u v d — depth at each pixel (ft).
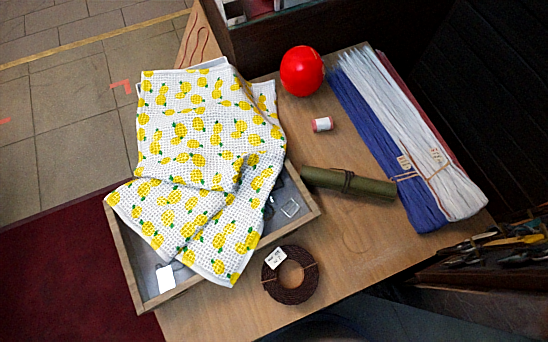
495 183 2.730
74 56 3.889
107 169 3.243
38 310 2.686
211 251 1.539
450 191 1.655
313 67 1.821
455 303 1.180
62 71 3.793
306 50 1.827
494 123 2.502
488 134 2.601
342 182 1.748
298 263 1.676
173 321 1.601
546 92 2.019
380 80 1.967
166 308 1.627
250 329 1.581
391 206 1.832
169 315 1.613
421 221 1.699
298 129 2.056
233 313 1.612
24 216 3.053
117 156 3.303
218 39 2.743
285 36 2.051
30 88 3.703
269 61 2.223
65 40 4.004
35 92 3.670
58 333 2.611
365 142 1.991
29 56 3.896
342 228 1.784
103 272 2.806
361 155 1.971
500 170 2.623
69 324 2.638
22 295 2.737
